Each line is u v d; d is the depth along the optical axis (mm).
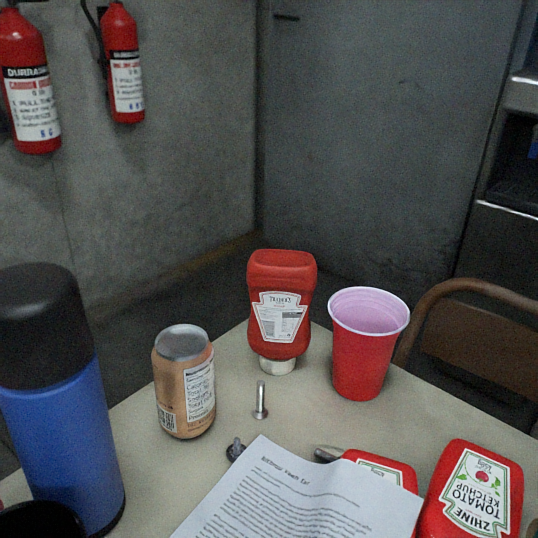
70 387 371
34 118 1405
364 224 2049
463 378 1683
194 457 548
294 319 608
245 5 2024
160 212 2079
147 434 572
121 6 1529
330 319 1984
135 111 1666
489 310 1524
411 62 1671
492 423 603
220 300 2069
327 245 2224
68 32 1534
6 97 1378
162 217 2098
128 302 2037
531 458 562
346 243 2149
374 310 628
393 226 1962
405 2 1610
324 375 661
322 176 2094
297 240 2334
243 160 2354
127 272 2063
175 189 2096
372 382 604
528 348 772
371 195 1973
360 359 579
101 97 1695
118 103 1640
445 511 452
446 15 1545
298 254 598
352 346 574
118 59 1567
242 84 2171
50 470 402
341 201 2080
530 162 1389
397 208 1920
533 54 1520
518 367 795
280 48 1987
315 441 571
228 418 595
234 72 2110
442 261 1883
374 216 2002
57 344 350
